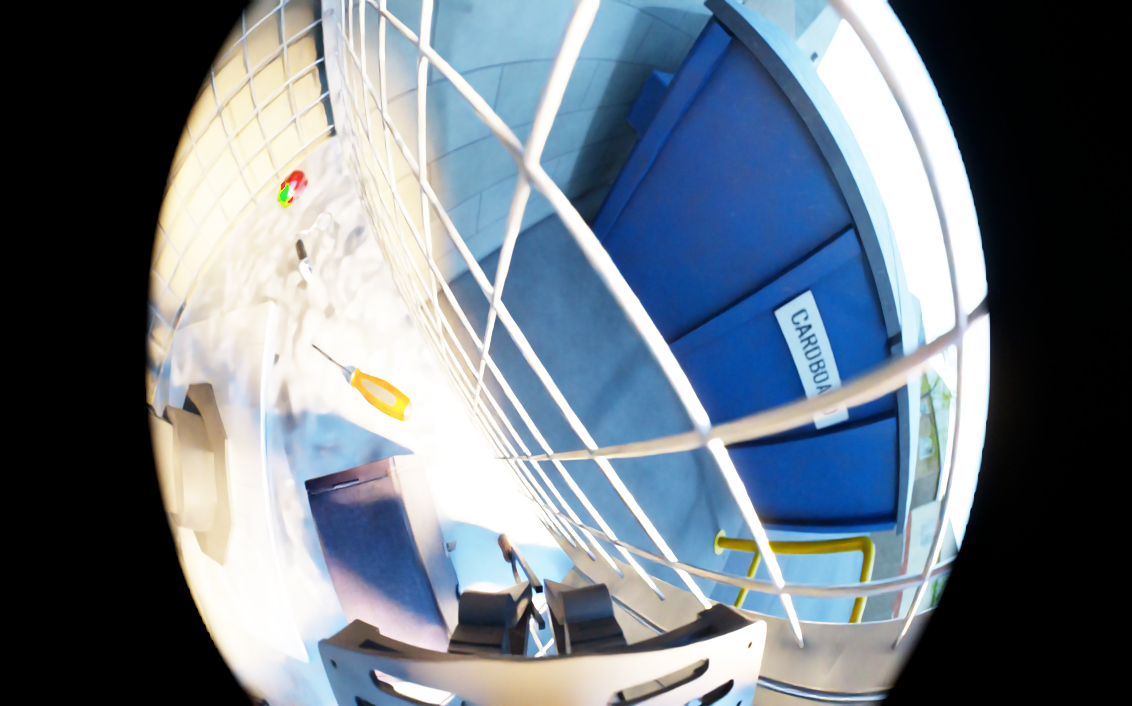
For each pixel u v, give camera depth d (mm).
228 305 147
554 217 1437
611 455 94
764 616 88
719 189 713
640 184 944
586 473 1143
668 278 1083
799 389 770
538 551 258
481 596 84
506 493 264
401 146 109
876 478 496
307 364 206
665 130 711
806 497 895
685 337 1122
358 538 116
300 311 212
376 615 105
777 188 553
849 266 447
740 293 838
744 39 359
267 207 199
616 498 1162
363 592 107
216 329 124
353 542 114
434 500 234
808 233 531
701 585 1195
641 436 1290
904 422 333
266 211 198
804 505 920
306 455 184
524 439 1086
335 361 211
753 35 334
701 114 617
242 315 157
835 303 533
